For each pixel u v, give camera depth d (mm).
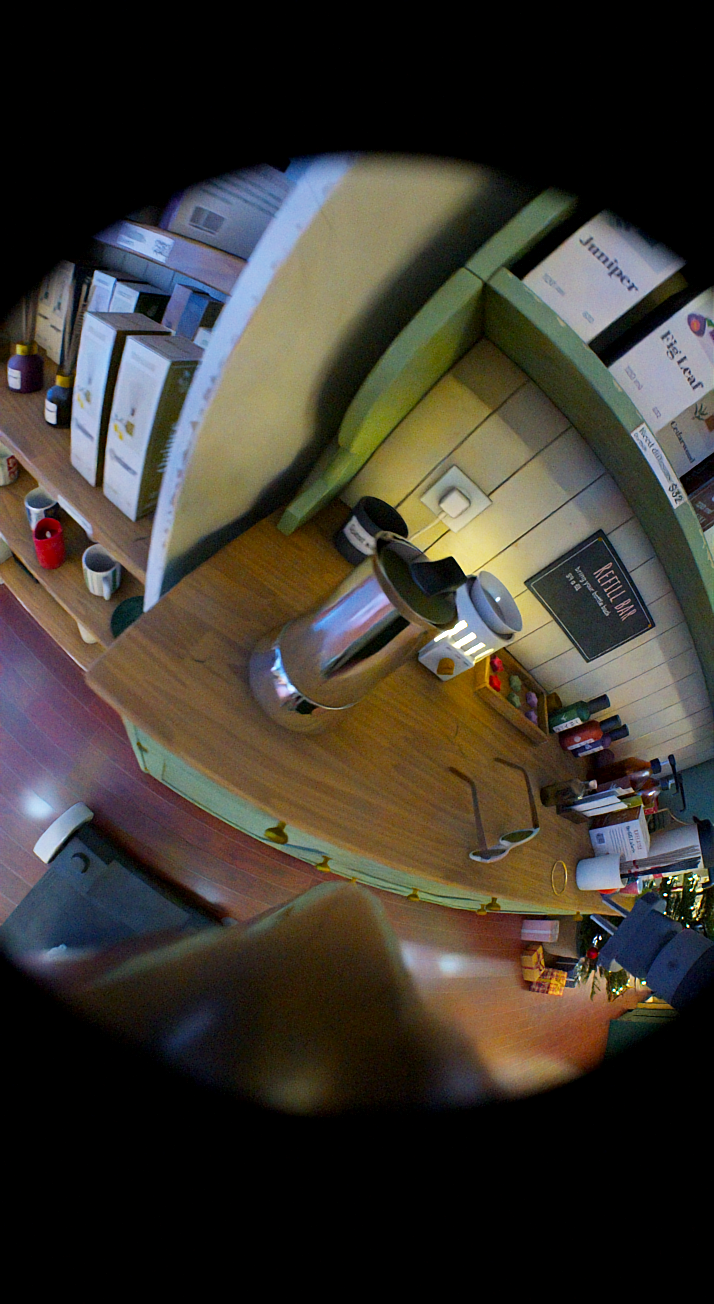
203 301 247
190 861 722
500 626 381
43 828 494
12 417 226
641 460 190
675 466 243
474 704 475
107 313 156
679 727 607
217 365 141
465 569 549
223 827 844
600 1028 1018
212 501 284
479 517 478
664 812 755
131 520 318
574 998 1111
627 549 415
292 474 447
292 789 255
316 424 356
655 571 415
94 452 258
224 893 724
